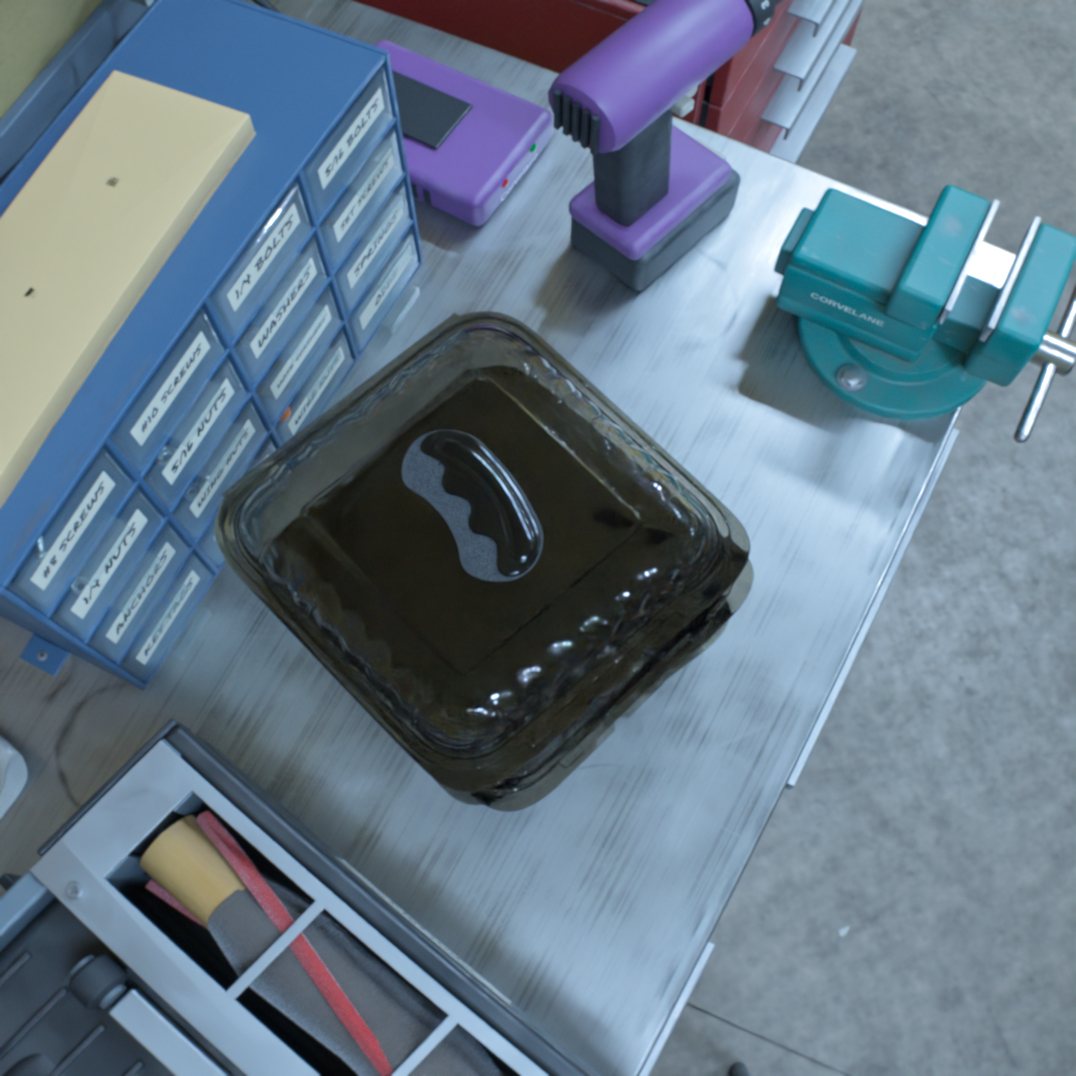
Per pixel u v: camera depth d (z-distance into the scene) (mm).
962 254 828
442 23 1193
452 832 832
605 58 736
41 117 1007
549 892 819
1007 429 1889
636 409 934
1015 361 830
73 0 987
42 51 985
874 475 918
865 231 874
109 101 703
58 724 853
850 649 876
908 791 1708
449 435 702
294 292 784
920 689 1756
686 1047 1595
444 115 970
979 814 1697
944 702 1749
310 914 686
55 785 839
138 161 688
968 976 1624
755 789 842
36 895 690
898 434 929
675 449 924
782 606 884
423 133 964
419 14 1195
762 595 887
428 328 956
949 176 2043
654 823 834
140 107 701
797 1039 1598
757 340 954
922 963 1630
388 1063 662
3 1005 683
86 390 662
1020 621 1789
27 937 697
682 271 974
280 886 714
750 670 869
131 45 740
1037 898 1658
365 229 840
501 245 981
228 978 756
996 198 2029
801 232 894
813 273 874
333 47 738
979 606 1796
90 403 659
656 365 946
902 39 2141
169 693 862
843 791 1708
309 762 847
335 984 676
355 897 692
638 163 825
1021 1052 1589
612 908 816
